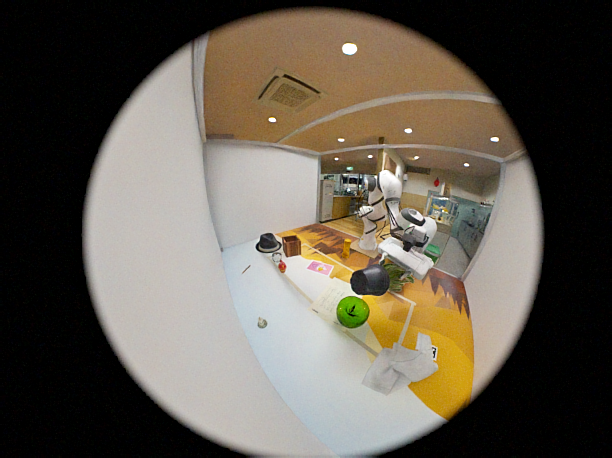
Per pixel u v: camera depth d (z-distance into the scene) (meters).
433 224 0.372
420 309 0.477
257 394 0.112
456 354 0.205
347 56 0.478
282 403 0.163
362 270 0.315
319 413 0.157
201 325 0.113
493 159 0.251
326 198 4.046
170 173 0.125
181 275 0.119
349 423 0.119
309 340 0.400
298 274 0.782
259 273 0.766
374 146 0.897
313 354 0.347
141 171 0.051
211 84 0.608
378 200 0.836
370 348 0.352
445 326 0.344
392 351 0.314
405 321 0.435
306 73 0.754
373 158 4.620
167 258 0.094
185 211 0.203
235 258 0.899
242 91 0.913
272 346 0.364
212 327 0.144
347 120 1.865
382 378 0.230
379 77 0.667
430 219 0.389
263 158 1.006
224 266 0.792
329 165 7.664
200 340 0.089
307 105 1.387
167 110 0.067
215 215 0.894
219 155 0.745
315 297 0.614
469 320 0.308
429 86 0.503
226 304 0.351
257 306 0.533
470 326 0.277
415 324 0.407
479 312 0.271
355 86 0.910
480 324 0.223
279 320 0.478
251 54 0.396
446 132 1.169
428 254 1.592
